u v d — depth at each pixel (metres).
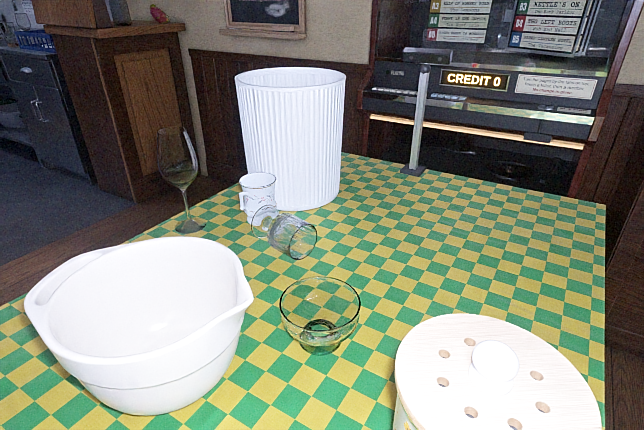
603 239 0.876
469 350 0.361
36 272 2.073
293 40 2.244
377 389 0.550
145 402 0.458
